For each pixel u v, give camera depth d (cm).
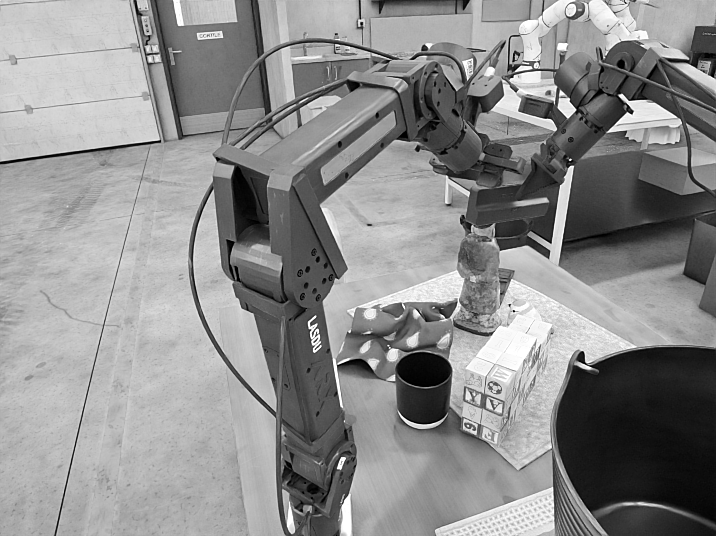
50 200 421.7
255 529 60.4
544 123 239.8
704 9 772.4
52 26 506.4
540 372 81.2
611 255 285.6
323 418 49.6
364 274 278.1
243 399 81.4
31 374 210.2
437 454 69.7
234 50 596.2
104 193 430.8
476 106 62.6
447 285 110.7
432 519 60.7
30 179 484.9
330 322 100.4
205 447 171.2
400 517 61.1
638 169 354.0
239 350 93.3
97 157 549.1
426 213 354.6
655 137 496.5
